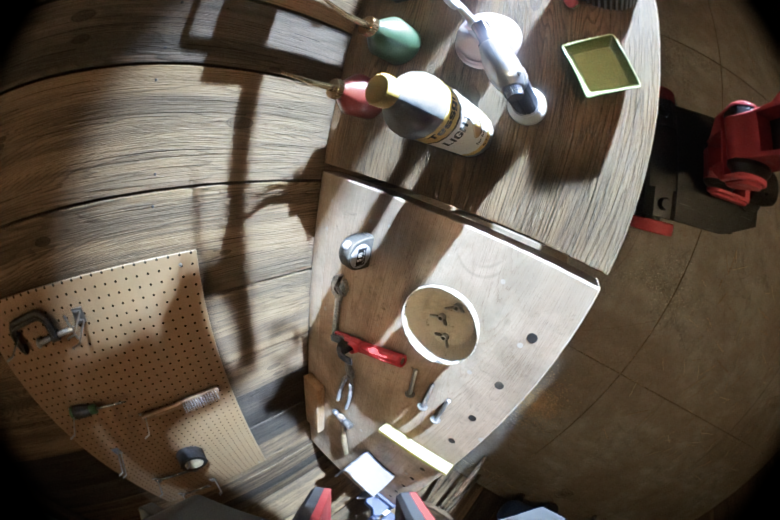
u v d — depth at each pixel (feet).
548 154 0.928
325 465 5.040
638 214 2.402
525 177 1.021
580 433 3.179
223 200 1.425
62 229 0.541
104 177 0.719
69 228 0.586
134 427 1.057
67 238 0.584
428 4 1.052
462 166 1.212
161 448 1.313
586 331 3.141
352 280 1.939
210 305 1.607
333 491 4.364
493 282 1.220
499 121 1.034
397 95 0.626
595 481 2.777
